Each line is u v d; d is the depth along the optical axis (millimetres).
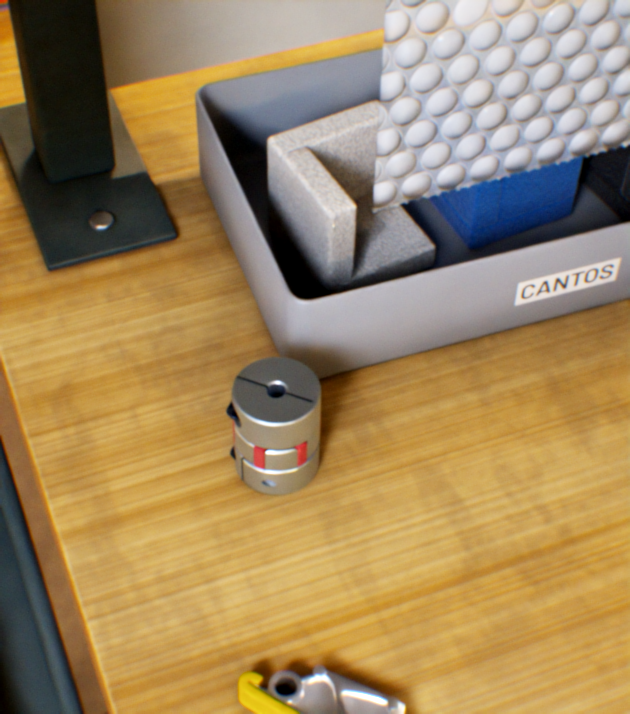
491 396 513
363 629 448
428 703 431
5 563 615
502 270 503
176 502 480
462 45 349
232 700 431
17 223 570
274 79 569
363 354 512
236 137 585
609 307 543
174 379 516
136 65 576
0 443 638
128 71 577
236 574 461
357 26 605
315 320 488
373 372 520
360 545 469
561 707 431
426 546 469
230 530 472
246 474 479
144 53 573
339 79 581
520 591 458
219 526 473
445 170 381
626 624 450
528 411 508
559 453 496
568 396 513
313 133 527
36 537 1540
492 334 533
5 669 581
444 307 508
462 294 506
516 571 463
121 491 482
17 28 532
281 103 580
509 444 498
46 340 528
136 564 463
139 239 559
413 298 498
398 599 455
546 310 530
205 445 496
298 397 460
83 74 544
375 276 535
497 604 455
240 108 574
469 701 432
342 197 503
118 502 479
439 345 523
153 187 580
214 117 573
